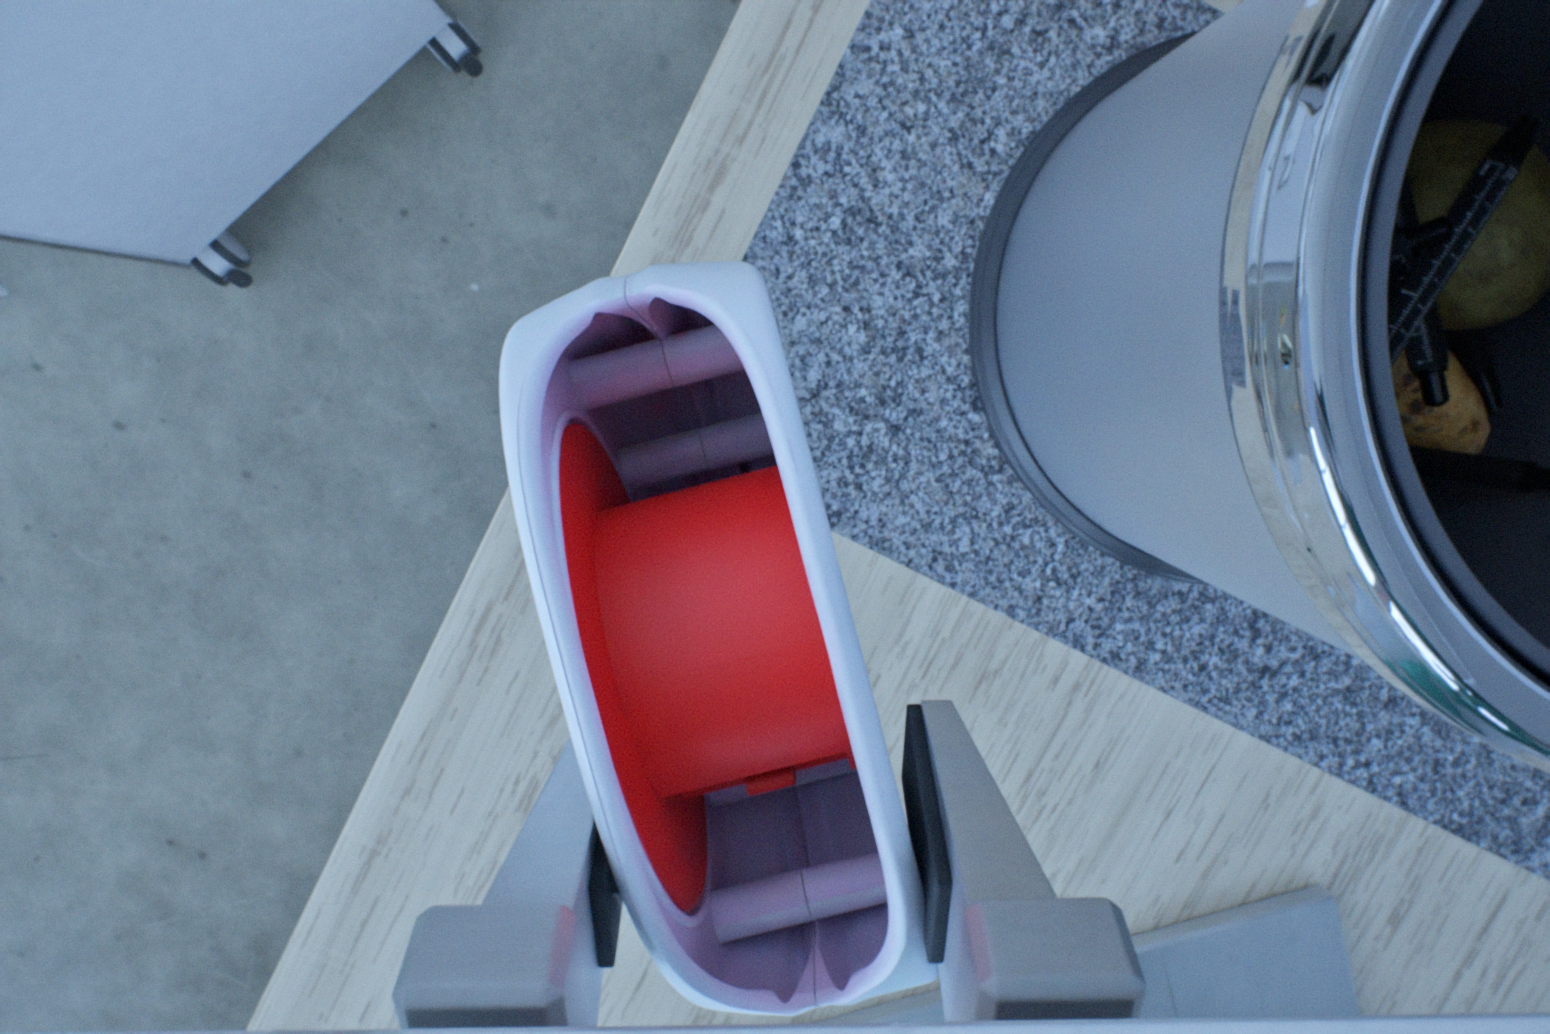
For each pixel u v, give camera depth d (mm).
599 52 1389
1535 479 399
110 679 1470
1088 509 474
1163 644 529
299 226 1402
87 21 837
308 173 1394
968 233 499
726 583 145
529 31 1382
